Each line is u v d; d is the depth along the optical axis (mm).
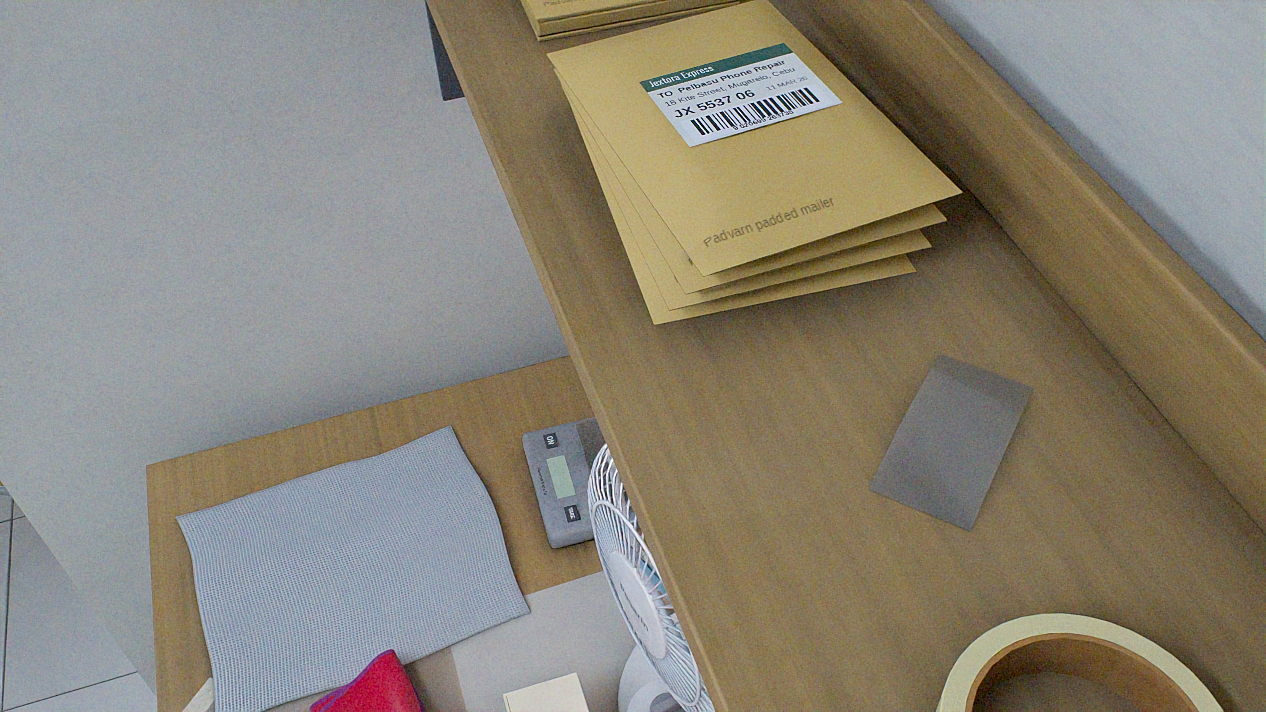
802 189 504
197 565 1073
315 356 1193
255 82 959
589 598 1046
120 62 910
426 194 1095
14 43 873
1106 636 386
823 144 519
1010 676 401
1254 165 440
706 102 543
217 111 966
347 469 1147
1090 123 529
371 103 1008
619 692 968
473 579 1061
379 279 1149
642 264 550
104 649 1941
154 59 917
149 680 1491
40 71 895
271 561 1071
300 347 1178
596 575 1063
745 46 578
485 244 1162
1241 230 455
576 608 1039
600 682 989
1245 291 461
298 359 1188
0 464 1157
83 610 1994
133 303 1074
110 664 1921
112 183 981
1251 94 432
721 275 502
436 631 1024
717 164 511
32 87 901
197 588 1053
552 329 1279
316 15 935
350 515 1109
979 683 376
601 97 564
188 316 1105
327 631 1026
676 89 551
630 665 982
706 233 492
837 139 521
